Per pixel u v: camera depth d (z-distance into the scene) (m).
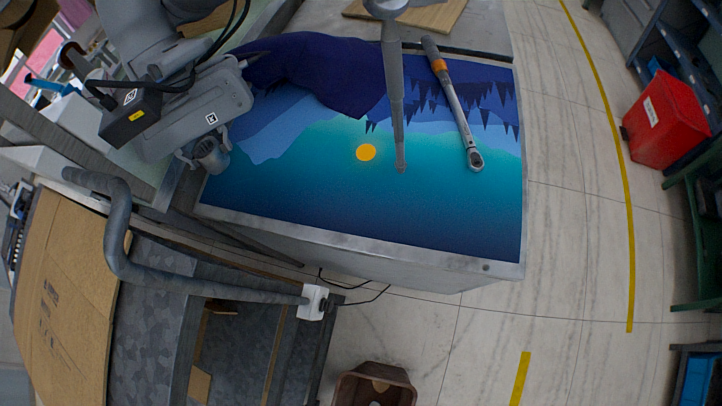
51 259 0.344
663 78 0.658
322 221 0.395
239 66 0.312
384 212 0.384
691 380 0.427
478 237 0.349
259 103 0.506
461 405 0.852
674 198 0.879
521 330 0.908
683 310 0.617
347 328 1.040
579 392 0.745
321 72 0.421
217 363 0.586
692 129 0.579
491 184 0.370
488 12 0.509
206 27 0.546
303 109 0.476
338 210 0.397
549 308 0.910
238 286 0.376
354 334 1.027
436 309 1.006
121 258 0.164
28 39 0.216
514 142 0.385
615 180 1.009
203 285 0.270
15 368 0.972
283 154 0.449
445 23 0.493
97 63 0.729
